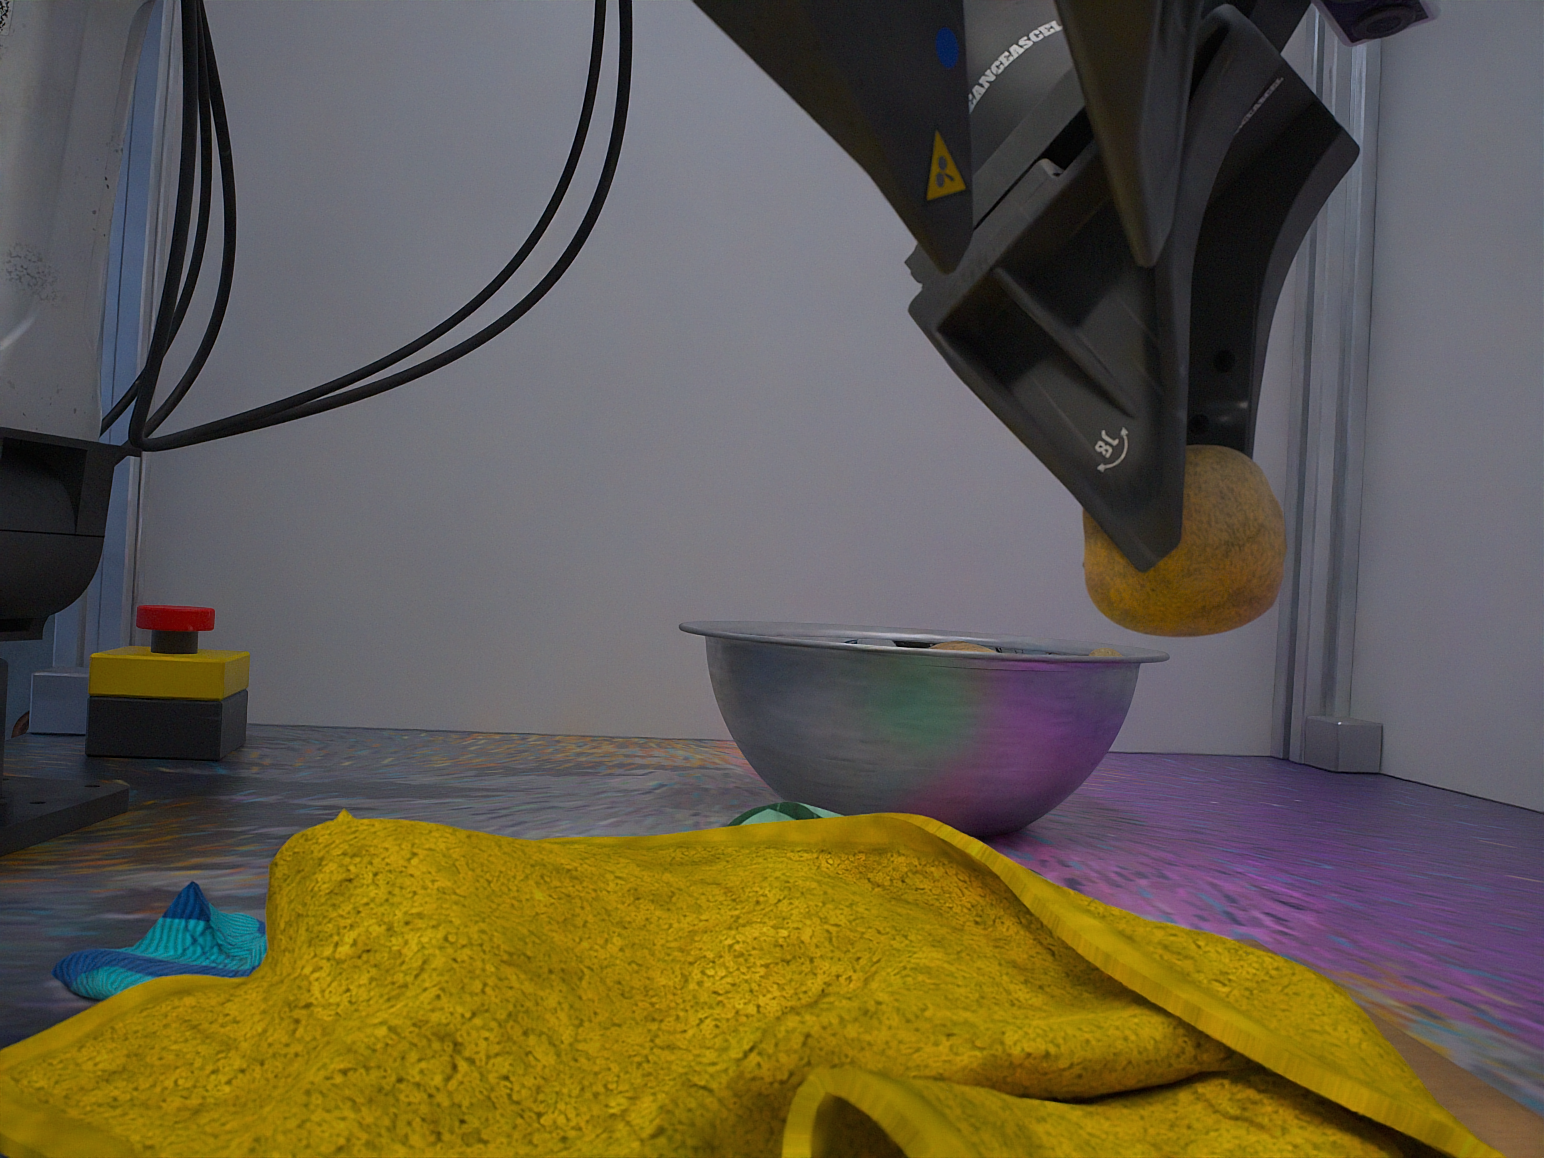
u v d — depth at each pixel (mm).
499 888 284
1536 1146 260
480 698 844
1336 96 920
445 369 837
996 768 546
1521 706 766
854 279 891
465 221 838
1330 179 334
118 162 442
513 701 848
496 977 249
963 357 313
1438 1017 356
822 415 888
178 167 803
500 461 845
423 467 835
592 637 858
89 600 767
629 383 861
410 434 833
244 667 719
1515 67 795
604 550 859
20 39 403
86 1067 250
